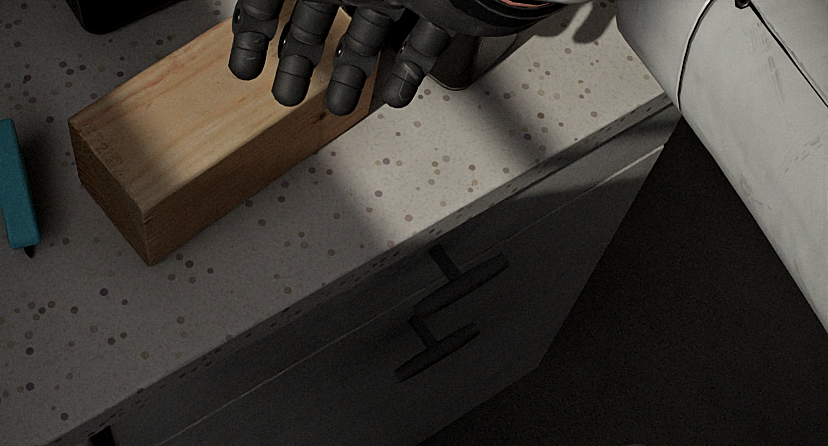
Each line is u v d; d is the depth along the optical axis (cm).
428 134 90.1
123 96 77.8
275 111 78.9
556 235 118.7
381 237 85.4
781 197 25.1
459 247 102.7
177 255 82.8
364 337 106.9
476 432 174.0
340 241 84.9
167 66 79.3
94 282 81.0
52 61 89.2
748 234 196.1
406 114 90.7
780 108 25.0
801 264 24.9
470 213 89.8
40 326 79.0
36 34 90.2
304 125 82.7
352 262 84.2
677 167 200.7
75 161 85.3
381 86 91.7
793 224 24.9
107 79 89.0
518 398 177.4
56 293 80.3
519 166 89.7
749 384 183.0
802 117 24.5
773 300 190.7
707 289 190.2
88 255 82.0
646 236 193.5
